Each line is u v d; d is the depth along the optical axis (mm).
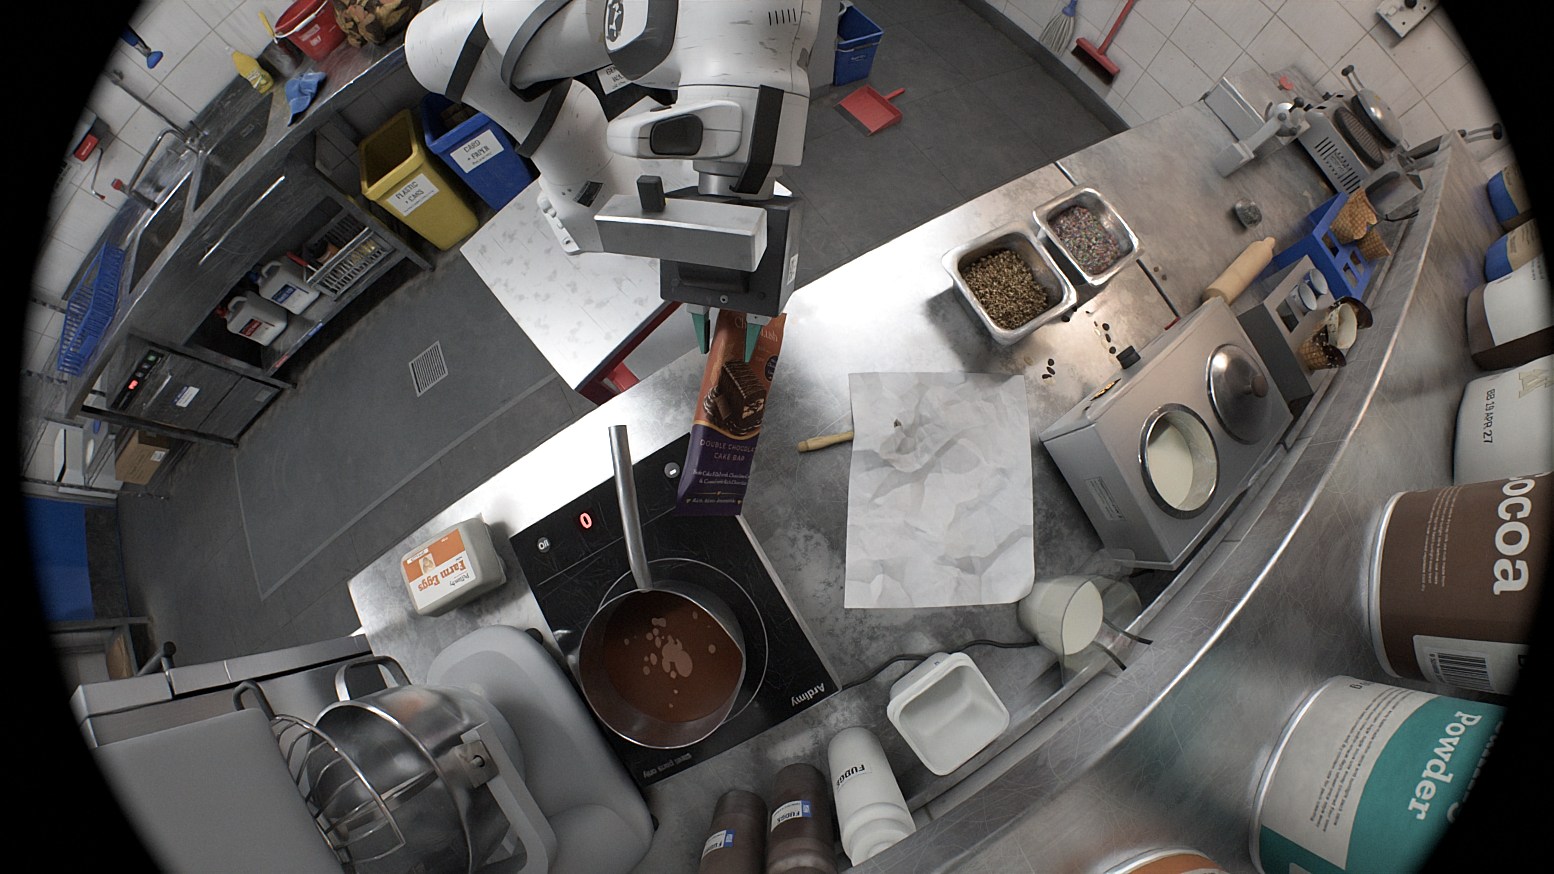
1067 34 1689
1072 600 505
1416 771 55
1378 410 143
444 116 1439
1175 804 110
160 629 1266
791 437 618
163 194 830
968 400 629
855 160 1788
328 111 863
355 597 558
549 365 1588
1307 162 792
